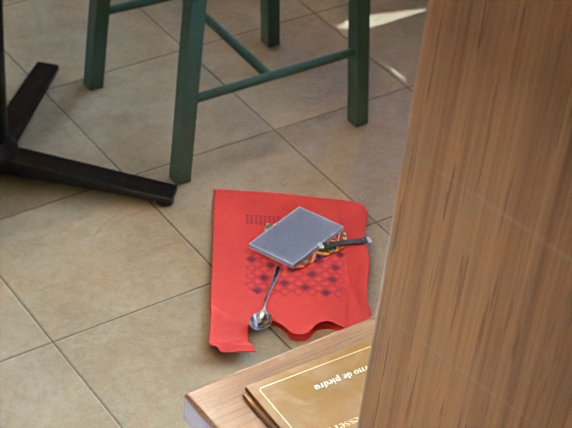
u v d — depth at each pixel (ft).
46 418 7.821
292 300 8.557
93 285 8.584
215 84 10.132
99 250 8.807
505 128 1.047
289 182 9.418
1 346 8.173
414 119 1.132
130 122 9.742
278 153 9.627
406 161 1.161
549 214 1.041
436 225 1.158
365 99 9.773
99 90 9.976
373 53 10.573
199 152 9.567
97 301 8.491
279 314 8.478
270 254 8.783
